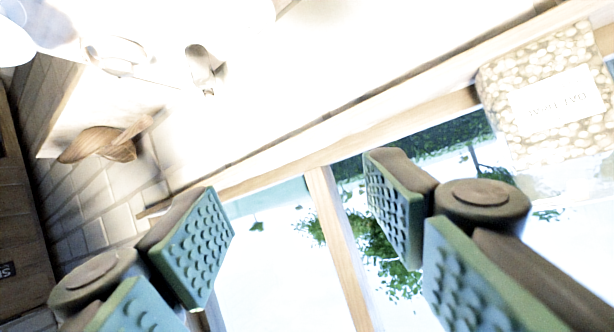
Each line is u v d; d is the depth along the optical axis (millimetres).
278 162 441
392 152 69
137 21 312
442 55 280
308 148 411
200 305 60
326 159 441
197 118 529
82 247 1049
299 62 382
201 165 544
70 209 1065
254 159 413
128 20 307
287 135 410
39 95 1100
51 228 1274
